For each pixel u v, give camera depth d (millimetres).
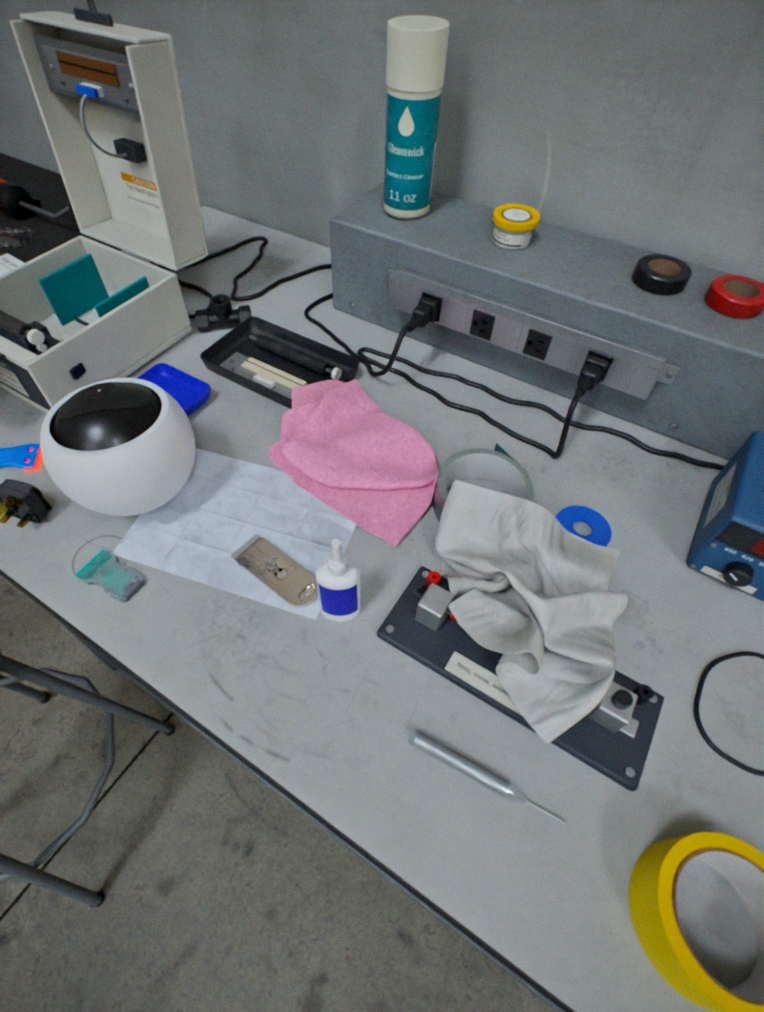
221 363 754
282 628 516
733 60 536
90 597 536
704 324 584
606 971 365
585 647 456
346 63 742
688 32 540
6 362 637
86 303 800
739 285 608
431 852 407
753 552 497
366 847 408
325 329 800
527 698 447
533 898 390
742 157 582
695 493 620
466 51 655
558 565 557
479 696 469
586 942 375
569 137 657
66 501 609
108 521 592
